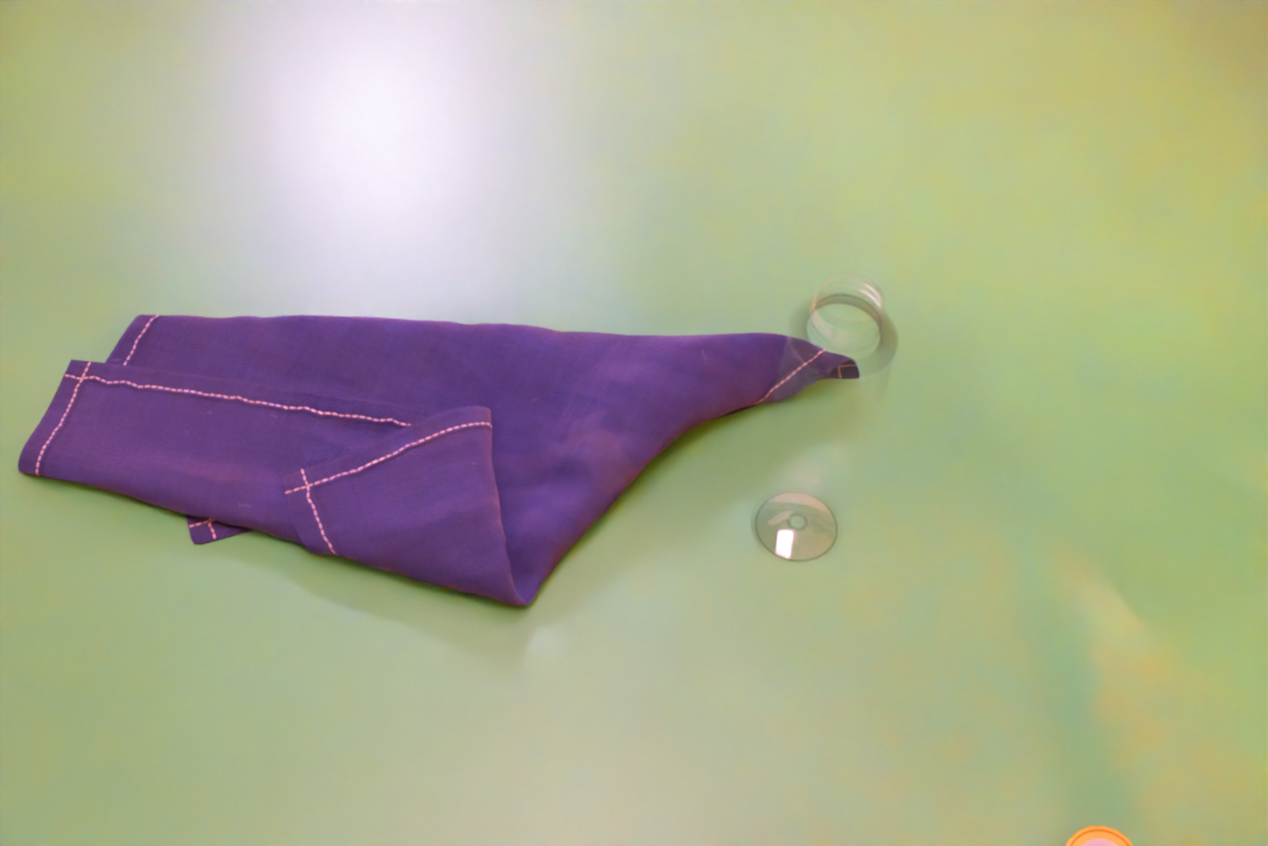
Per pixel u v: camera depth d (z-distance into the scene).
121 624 0.559
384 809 0.518
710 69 0.735
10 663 0.549
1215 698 0.539
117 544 0.579
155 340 0.629
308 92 0.726
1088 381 0.625
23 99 0.727
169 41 0.750
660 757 0.529
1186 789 0.519
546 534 0.565
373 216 0.677
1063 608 0.562
